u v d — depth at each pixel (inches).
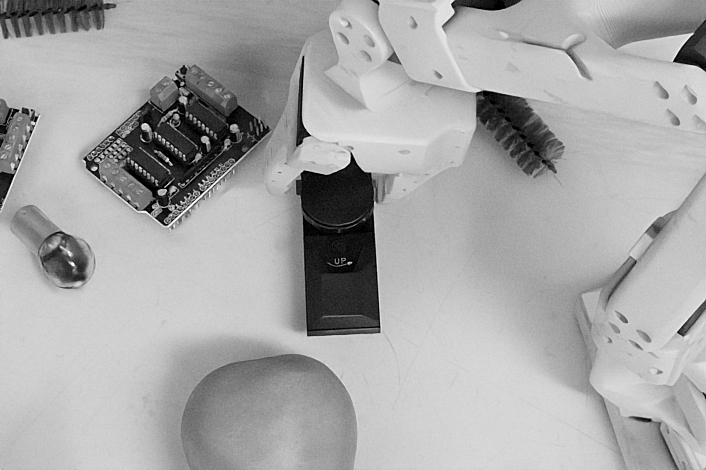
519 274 29.01
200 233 29.45
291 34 31.45
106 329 28.58
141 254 29.26
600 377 25.52
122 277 29.05
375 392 27.98
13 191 29.89
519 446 27.50
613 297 22.26
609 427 27.64
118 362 28.28
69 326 28.61
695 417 24.83
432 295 28.83
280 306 28.76
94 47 31.36
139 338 28.49
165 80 29.98
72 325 28.62
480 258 29.16
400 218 29.55
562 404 27.85
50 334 28.54
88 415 27.82
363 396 27.95
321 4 31.77
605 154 30.14
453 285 28.92
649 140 30.28
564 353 28.29
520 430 27.64
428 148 25.13
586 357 28.25
